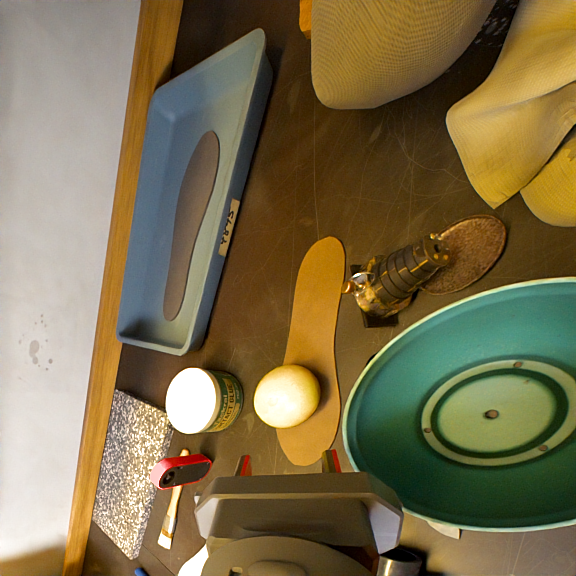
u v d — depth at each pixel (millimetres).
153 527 661
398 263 268
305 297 371
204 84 402
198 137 444
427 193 285
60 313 578
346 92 225
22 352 573
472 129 252
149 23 424
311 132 344
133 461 645
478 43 251
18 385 599
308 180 354
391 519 176
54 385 642
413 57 199
